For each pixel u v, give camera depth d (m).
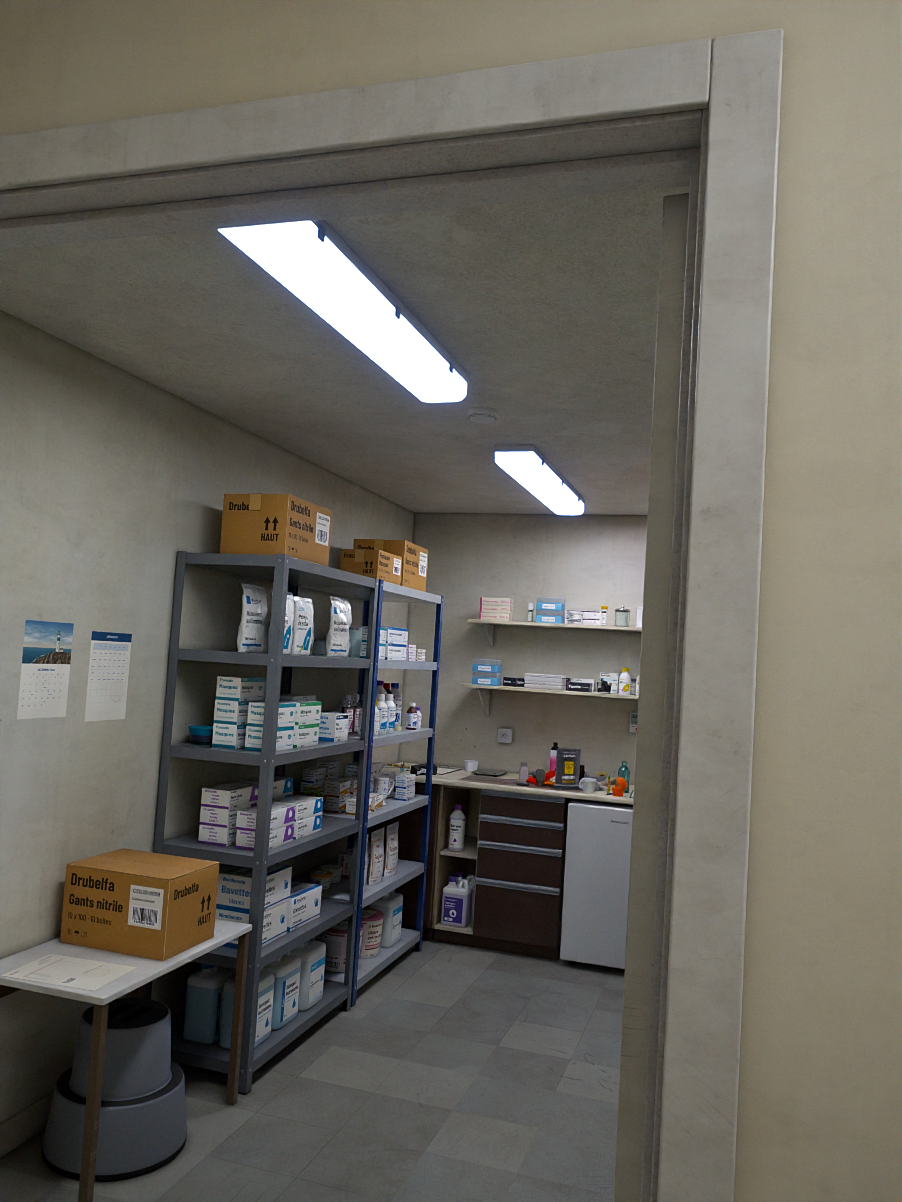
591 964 4.953
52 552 2.905
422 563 4.946
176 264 2.272
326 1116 3.161
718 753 0.772
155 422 3.372
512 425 3.615
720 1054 0.754
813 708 0.763
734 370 0.791
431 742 5.089
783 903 0.759
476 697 5.738
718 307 0.799
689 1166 0.755
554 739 5.574
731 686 0.772
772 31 0.802
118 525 3.200
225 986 3.426
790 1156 0.744
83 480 3.025
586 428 3.591
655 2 0.848
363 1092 3.350
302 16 0.959
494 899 5.042
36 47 1.062
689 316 0.865
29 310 2.660
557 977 4.713
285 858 3.490
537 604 5.453
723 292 0.798
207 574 3.732
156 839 3.456
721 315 0.797
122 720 3.264
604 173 0.909
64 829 3.008
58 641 2.943
